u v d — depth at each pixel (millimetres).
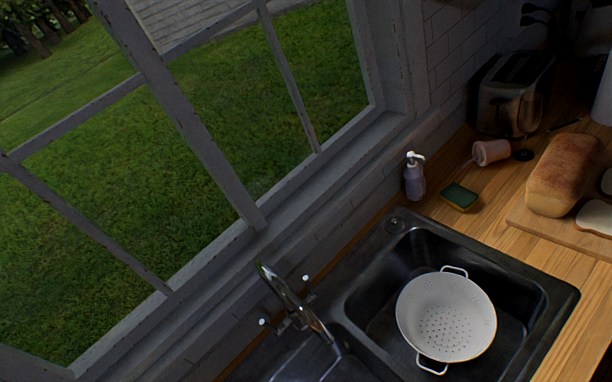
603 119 986
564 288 722
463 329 890
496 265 816
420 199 1038
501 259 815
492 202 940
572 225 793
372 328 997
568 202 754
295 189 928
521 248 819
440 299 956
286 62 760
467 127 1194
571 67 1227
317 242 938
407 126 1010
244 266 800
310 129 885
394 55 880
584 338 651
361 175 927
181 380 790
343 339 908
